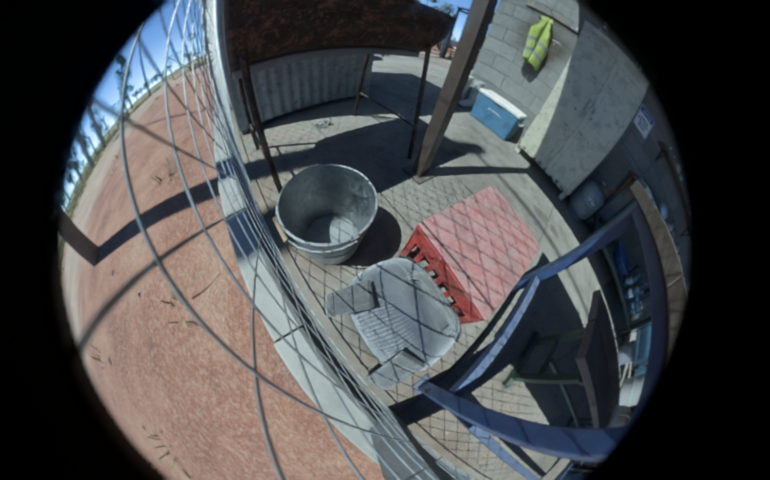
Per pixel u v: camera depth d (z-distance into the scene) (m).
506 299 0.729
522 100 1.262
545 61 0.727
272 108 0.998
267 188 0.824
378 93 1.491
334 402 0.429
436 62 3.327
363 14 0.278
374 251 0.753
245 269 0.575
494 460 0.334
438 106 0.634
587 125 0.645
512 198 1.057
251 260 0.594
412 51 0.570
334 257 0.591
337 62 0.962
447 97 0.576
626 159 0.493
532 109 1.231
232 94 0.713
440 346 0.244
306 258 0.701
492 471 0.291
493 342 0.466
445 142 1.205
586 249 0.355
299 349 0.491
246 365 0.067
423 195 0.924
